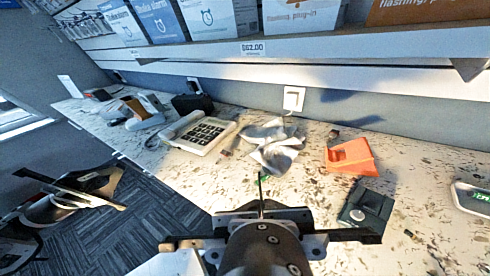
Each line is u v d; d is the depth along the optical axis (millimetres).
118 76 1185
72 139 1346
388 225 277
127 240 1060
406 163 373
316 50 212
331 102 481
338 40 191
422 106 370
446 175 337
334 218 296
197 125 574
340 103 469
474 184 315
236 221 122
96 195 269
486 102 311
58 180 242
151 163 483
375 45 178
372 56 186
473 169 341
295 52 227
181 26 382
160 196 1309
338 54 202
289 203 330
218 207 342
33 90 1083
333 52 203
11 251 229
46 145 1237
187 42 396
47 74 1104
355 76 374
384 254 246
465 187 306
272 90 562
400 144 423
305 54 222
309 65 412
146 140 575
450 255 236
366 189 313
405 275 225
